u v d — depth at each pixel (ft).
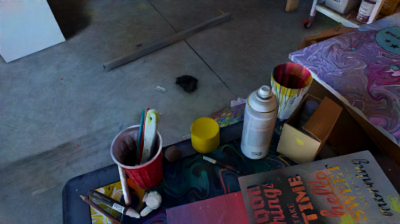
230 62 5.718
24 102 5.170
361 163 1.772
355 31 2.914
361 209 1.592
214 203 1.726
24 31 5.864
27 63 5.965
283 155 2.038
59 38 6.388
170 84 5.344
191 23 6.785
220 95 5.091
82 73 5.672
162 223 1.742
